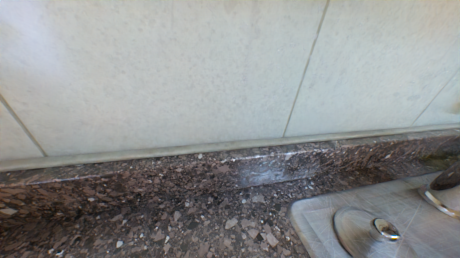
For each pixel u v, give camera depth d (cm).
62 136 13.2
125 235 13.9
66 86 11.3
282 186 20.1
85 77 11.3
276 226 15.6
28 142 12.8
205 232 14.6
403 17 14.7
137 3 9.8
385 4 13.6
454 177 17.5
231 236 14.5
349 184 21.3
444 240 15.4
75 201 13.9
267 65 14.1
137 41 10.9
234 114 16.1
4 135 12.1
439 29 16.4
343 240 14.3
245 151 17.2
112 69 11.4
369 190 20.1
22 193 12.2
